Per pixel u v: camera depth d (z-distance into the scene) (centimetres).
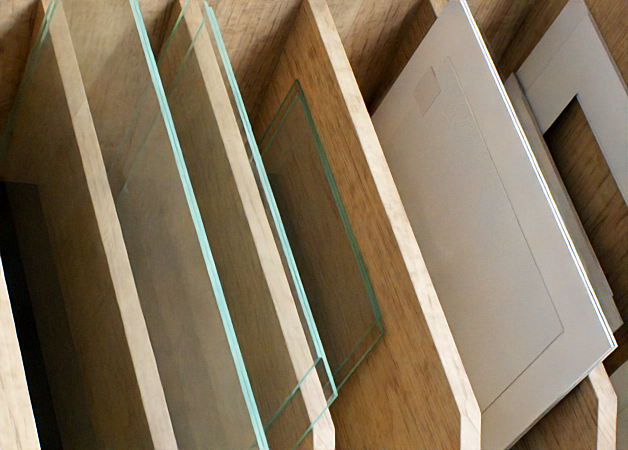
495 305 86.0
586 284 78.9
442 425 78.3
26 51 89.0
